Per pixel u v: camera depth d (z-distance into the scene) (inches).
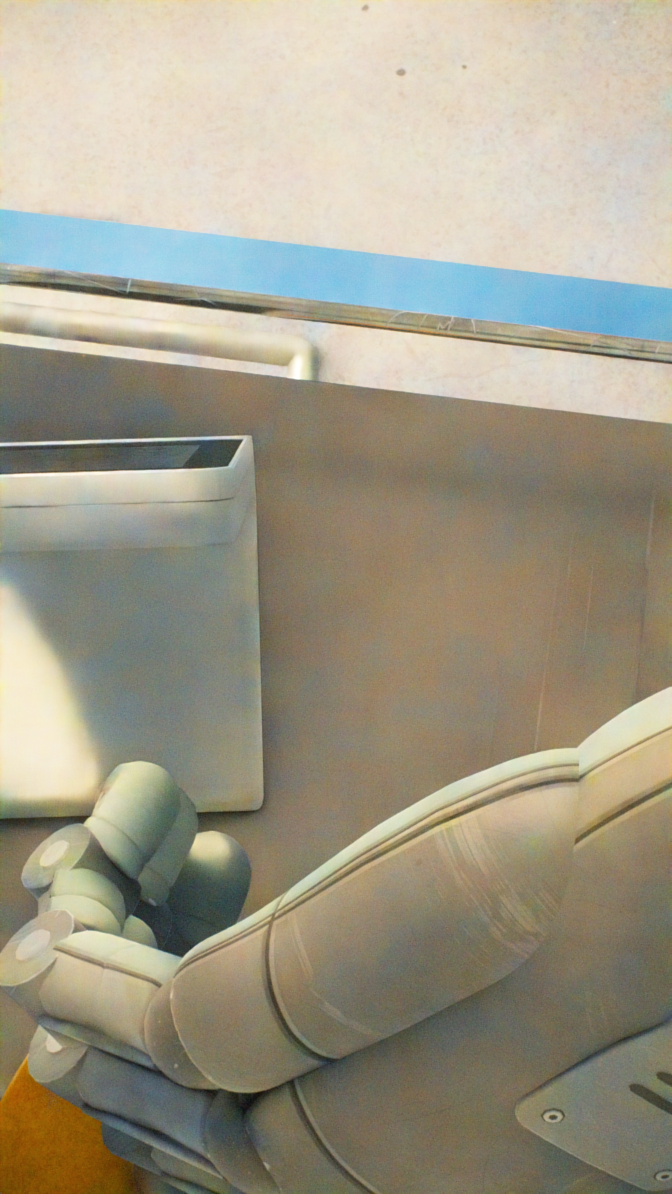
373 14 65.41
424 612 27.00
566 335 24.62
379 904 13.58
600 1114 13.80
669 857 12.82
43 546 20.95
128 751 25.62
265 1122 14.51
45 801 25.62
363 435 27.46
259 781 25.85
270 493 27.30
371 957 13.59
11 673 25.99
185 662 25.93
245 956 14.02
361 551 27.15
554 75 65.01
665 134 64.63
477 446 27.43
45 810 25.91
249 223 64.07
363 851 13.82
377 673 26.84
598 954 13.12
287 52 65.16
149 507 20.88
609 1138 13.96
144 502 20.88
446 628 26.95
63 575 25.95
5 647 26.08
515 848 13.23
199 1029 14.07
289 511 27.26
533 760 13.51
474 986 13.60
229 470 21.09
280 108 64.80
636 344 24.60
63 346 63.30
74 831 16.77
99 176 64.37
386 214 64.12
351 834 26.44
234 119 64.73
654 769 12.95
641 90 64.91
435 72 65.03
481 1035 13.67
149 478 20.88
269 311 24.72
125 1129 16.13
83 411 27.52
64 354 27.67
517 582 27.07
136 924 17.43
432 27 65.33
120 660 25.83
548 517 27.24
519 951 13.39
